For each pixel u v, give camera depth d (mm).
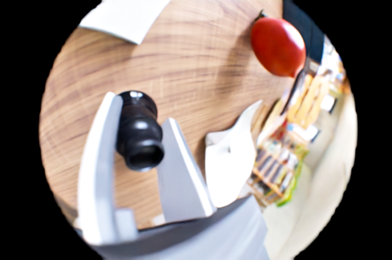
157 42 56
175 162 55
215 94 119
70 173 55
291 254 550
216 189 167
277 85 237
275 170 2092
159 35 54
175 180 51
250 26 85
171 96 88
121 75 56
